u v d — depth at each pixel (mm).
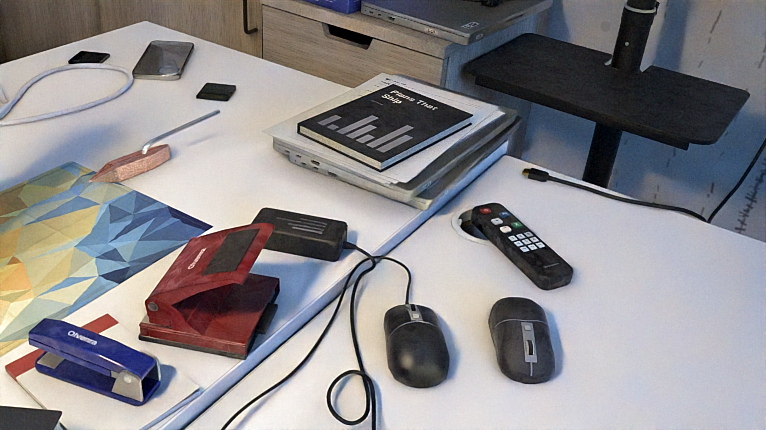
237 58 1372
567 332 817
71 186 962
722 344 818
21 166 996
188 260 742
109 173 964
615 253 953
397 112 1079
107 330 734
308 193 989
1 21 2351
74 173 989
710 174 1716
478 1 1498
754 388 763
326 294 821
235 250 721
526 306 791
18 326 738
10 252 837
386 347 763
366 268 885
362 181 970
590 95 1336
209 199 960
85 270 819
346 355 763
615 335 818
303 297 807
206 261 724
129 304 778
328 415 694
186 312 722
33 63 1288
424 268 897
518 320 772
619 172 1837
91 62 1293
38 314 754
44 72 1241
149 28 1472
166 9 1855
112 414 646
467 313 832
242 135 1116
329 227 873
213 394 696
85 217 904
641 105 1314
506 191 1066
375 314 820
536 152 1945
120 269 824
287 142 1013
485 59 1453
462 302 848
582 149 1871
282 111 1195
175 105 1187
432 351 730
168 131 1110
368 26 1419
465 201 1035
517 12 1463
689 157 1729
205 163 1038
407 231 952
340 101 1136
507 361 747
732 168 1684
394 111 1081
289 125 1055
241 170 1028
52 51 1339
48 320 675
